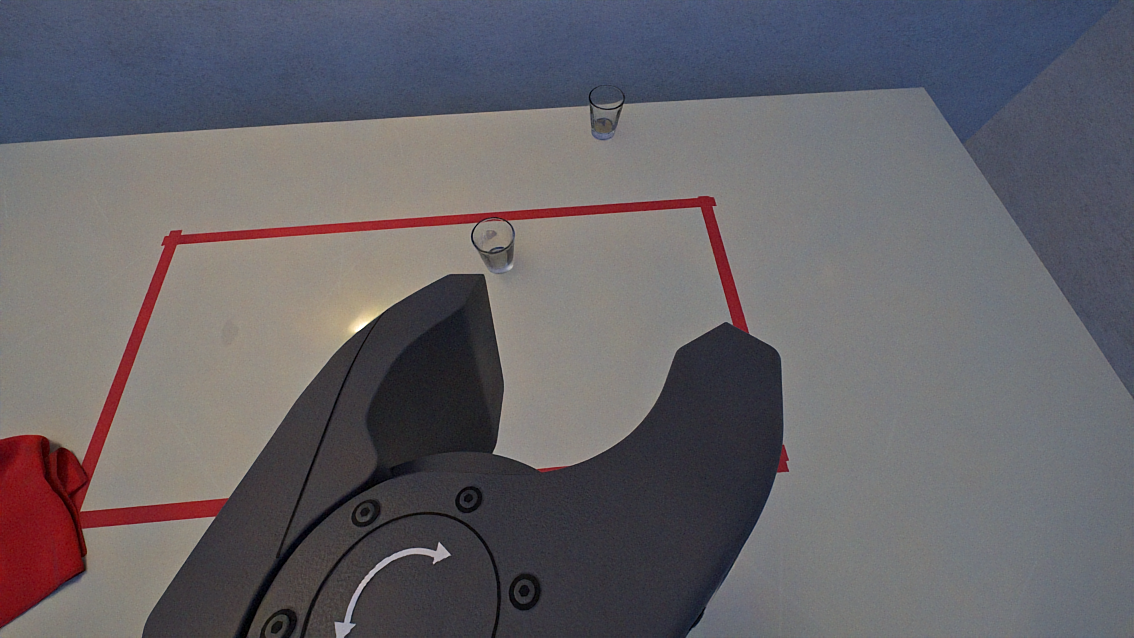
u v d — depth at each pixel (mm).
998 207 560
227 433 441
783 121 633
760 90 848
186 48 689
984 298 501
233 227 557
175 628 56
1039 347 473
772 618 367
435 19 680
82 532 401
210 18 652
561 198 573
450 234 549
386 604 57
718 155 604
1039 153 871
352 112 822
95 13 632
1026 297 501
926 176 584
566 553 62
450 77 773
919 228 546
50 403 456
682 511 66
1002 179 946
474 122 639
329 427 81
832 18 727
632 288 511
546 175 591
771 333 484
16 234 556
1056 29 774
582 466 72
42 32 649
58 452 428
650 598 57
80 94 744
